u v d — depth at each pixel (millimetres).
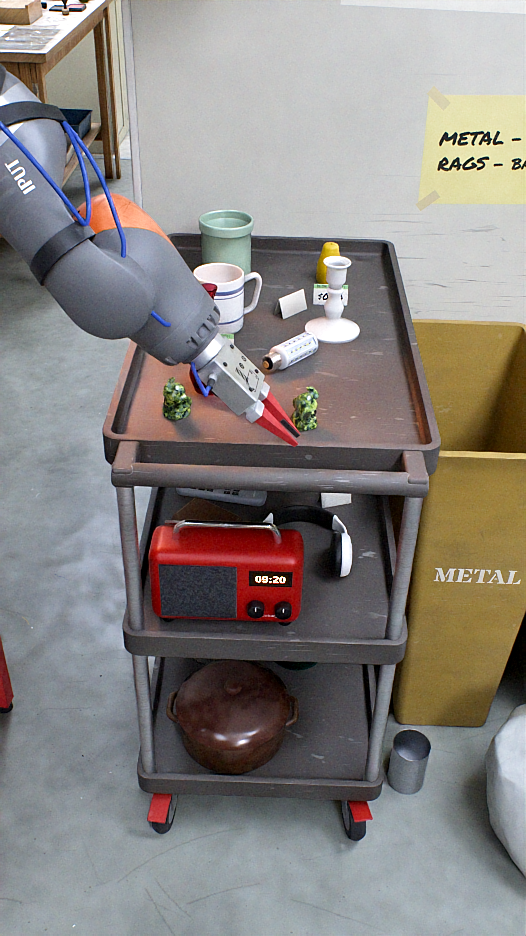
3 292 3604
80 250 930
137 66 1582
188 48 1563
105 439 1160
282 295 1580
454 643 1730
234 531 1376
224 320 1425
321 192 1707
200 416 1248
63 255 928
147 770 1585
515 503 1503
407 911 1571
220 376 1060
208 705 1612
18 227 935
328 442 1153
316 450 1151
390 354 1410
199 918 1552
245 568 1338
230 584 1355
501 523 1532
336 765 1645
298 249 1739
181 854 1648
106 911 1558
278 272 1662
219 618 1405
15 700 1928
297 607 1391
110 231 966
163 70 1585
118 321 970
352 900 1585
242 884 1604
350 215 1733
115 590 2213
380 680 1434
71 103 4988
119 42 5138
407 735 1767
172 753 1658
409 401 1295
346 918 1558
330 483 1098
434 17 1523
